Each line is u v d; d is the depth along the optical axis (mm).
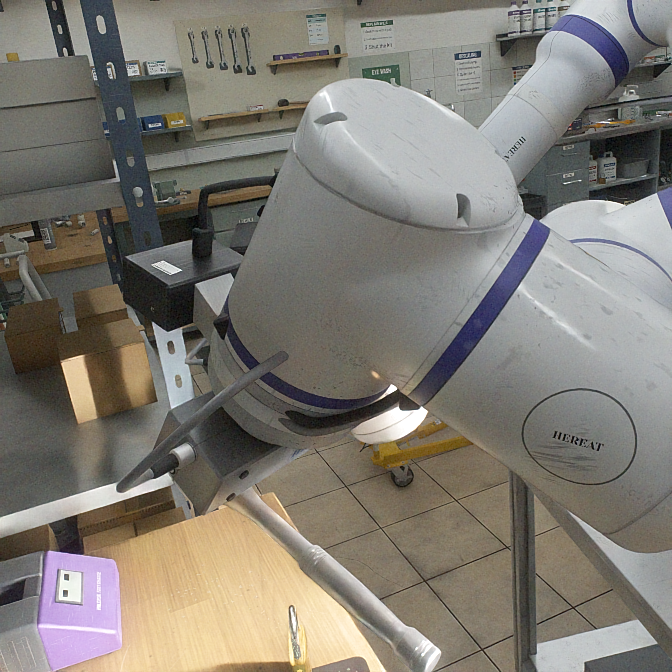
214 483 360
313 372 311
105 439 1060
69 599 736
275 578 814
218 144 4529
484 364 266
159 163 4410
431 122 292
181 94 4383
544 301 263
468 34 5047
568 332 261
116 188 827
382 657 1780
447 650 1777
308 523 2367
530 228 280
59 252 2981
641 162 5325
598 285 272
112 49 780
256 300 308
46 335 1384
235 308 327
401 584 2029
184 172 4526
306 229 272
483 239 265
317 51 4559
